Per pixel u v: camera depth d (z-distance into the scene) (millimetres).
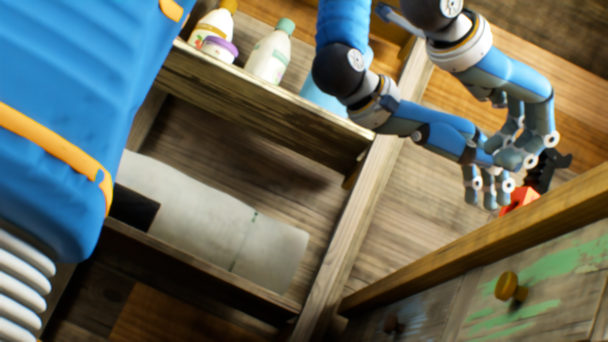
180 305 1880
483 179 1451
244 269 1721
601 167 842
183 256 1595
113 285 1866
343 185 1950
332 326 1934
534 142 1271
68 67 913
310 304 1616
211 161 1986
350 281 1971
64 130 917
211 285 1700
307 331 1602
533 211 972
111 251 1827
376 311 1653
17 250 958
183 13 1043
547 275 922
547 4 2268
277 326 1835
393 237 2019
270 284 1724
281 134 1905
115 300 1860
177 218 1700
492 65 1146
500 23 2233
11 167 894
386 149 1730
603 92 2230
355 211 1682
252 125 1927
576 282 845
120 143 1010
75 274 1848
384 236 2016
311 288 1626
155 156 1958
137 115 1930
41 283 1001
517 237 1017
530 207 987
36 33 902
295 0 2134
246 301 1704
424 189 2066
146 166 1733
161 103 1948
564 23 2264
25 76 894
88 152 937
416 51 1802
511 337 940
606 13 2302
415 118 1323
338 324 1937
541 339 863
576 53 2251
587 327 779
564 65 2228
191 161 1978
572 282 854
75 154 923
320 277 1634
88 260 1869
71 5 916
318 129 1791
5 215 933
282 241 1731
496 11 2239
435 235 2037
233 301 1770
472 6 2231
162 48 1025
